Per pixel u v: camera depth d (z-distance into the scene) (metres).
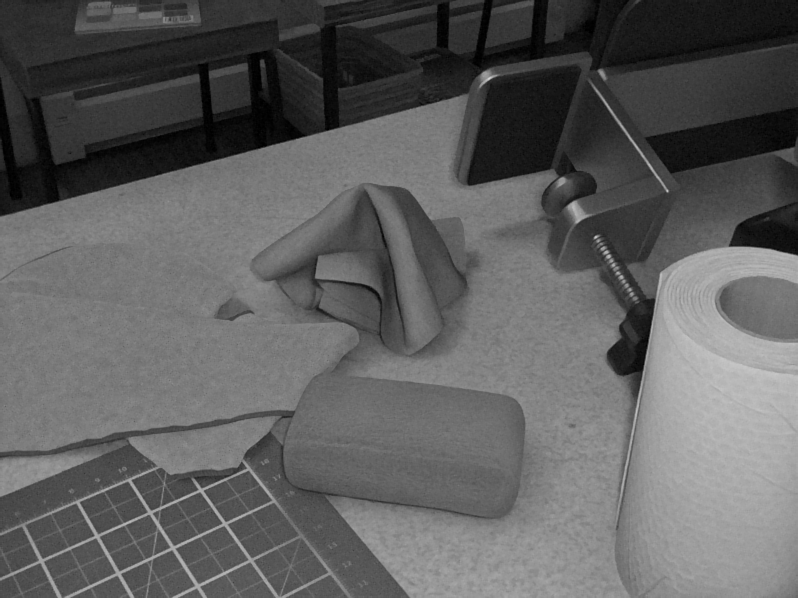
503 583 0.450
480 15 2.678
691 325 0.367
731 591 0.405
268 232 0.683
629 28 0.610
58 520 0.476
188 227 0.688
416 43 2.615
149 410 0.522
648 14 0.606
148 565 0.454
